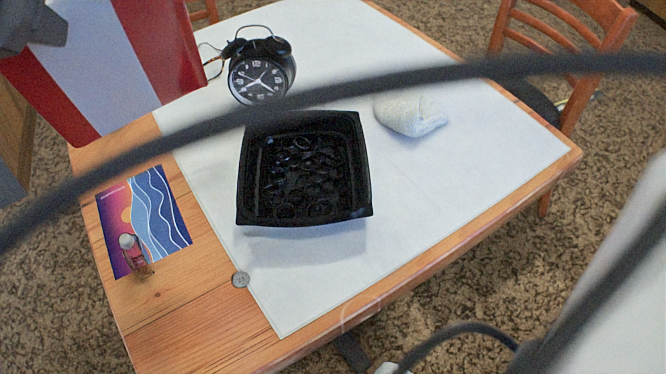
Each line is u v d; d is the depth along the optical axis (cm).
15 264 140.2
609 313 6.7
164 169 67.5
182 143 7.5
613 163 169.4
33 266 140.1
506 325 127.2
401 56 85.5
